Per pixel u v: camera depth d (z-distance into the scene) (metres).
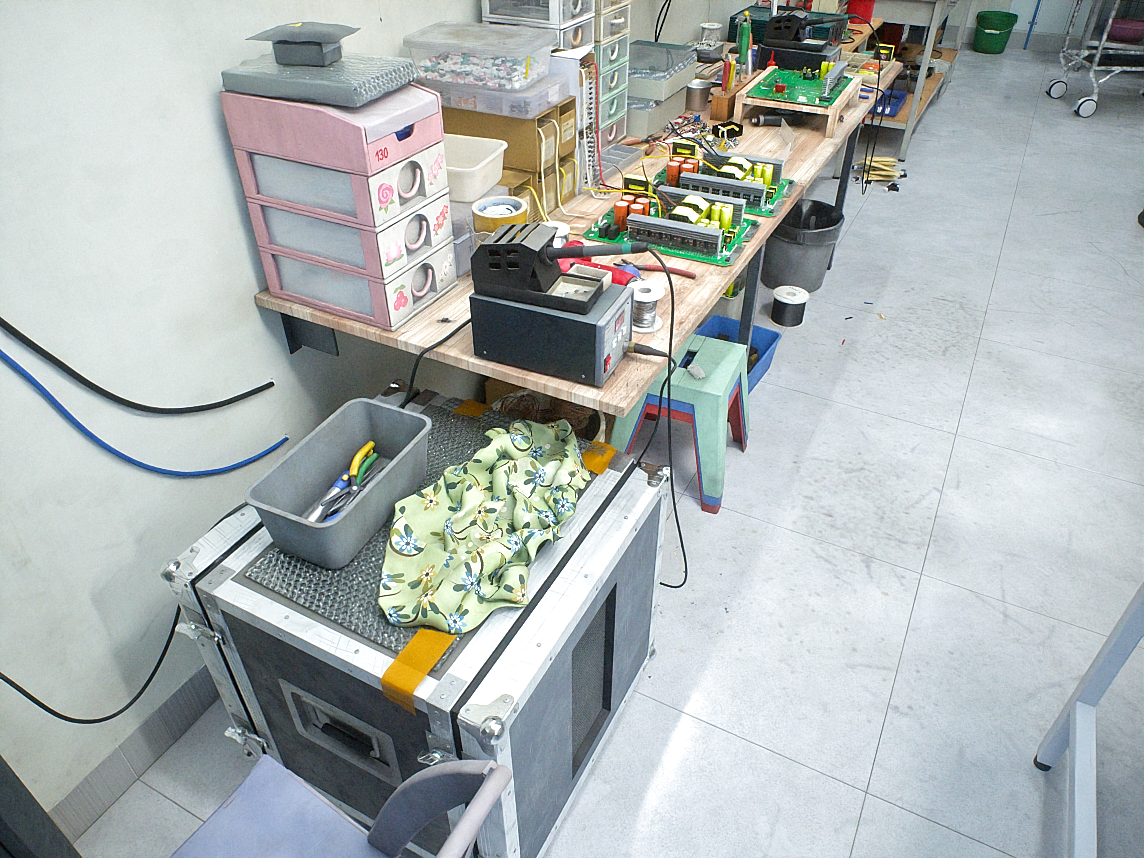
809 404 2.436
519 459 1.257
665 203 1.675
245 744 1.389
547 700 1.080
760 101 2.105
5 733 1.222
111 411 1.229
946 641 1.746
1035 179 3.915
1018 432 2.330
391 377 1.847
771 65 2.383
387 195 1.202
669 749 1.545
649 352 1.218
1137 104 4.926
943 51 5.126
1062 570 1.909
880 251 3.272
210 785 1.485
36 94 1.006
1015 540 1.987
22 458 1.124
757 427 2.345
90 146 1.085
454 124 1.613
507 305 1.162
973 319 2.841
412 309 1.340
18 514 1.142
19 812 1.006
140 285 1.212
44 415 1.135
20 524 1.149
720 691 1.647
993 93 5.091
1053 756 1.479
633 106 2.037
